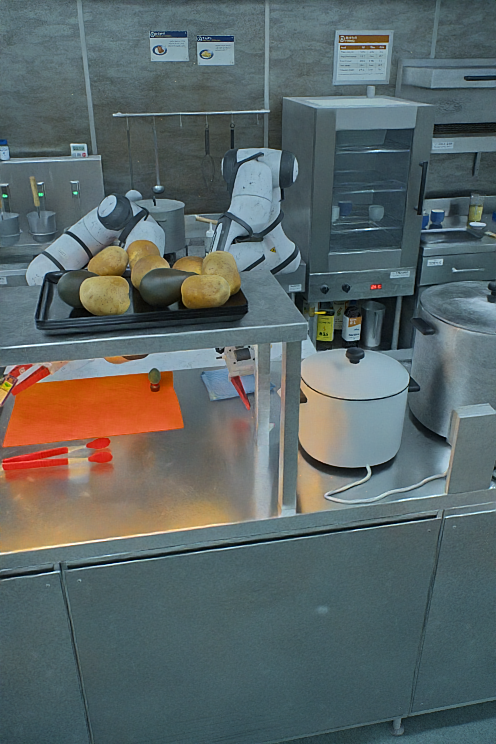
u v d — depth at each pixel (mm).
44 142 3249
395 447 1450
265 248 2052
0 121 3168
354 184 3115
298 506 1335
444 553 1441
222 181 3506
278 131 3445
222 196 3542
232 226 1699
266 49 3252
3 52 3041
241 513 1316
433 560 1445
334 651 1518
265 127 3420
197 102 3303
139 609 1339
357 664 1556
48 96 3160
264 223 1747
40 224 3018
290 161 1801
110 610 1325
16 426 1615
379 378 1392
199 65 3228
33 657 1342
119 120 3270
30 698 1394
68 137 3260
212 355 2228
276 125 3430
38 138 3235
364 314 3452
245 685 1511
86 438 1567
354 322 3399
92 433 1584
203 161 3440
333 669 1547
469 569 1481
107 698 1440
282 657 1492
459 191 3798
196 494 1371
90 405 1707
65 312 1117
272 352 2198
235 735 1588
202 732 1558
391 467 1455
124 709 1467
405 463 1469
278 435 1575
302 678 1540
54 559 1244
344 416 1371
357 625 1493
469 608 1544
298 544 1344
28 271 1924
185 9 3107
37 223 3012
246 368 1694
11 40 3026
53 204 3192
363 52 3345
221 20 3158
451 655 1612
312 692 1571
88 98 3195
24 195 3147
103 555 1264
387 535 1382
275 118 3413
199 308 1093
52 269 1923
